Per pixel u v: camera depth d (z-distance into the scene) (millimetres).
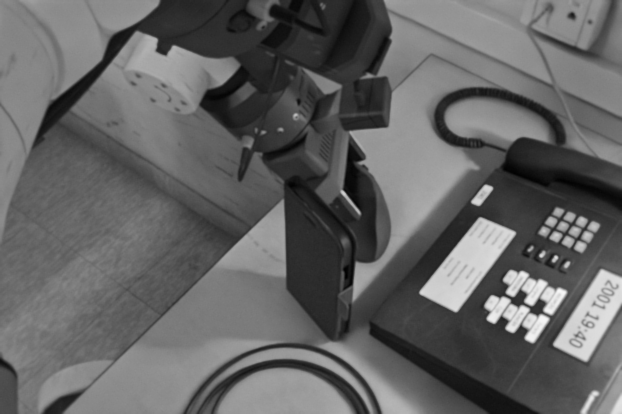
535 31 908
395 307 737
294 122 690
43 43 239
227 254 809
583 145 913
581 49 889
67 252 1716
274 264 801
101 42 256
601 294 721
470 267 760
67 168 1870
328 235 631
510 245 774
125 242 1736
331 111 702
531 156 828
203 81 625
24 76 228
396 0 994
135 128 1733
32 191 1824
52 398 1309
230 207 1684
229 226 1726
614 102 886
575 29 842
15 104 223
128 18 257
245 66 627
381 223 801
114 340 1582
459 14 945
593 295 721
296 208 661
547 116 929
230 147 1525
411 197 860
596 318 703
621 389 667
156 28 357
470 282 747
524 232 784
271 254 809
